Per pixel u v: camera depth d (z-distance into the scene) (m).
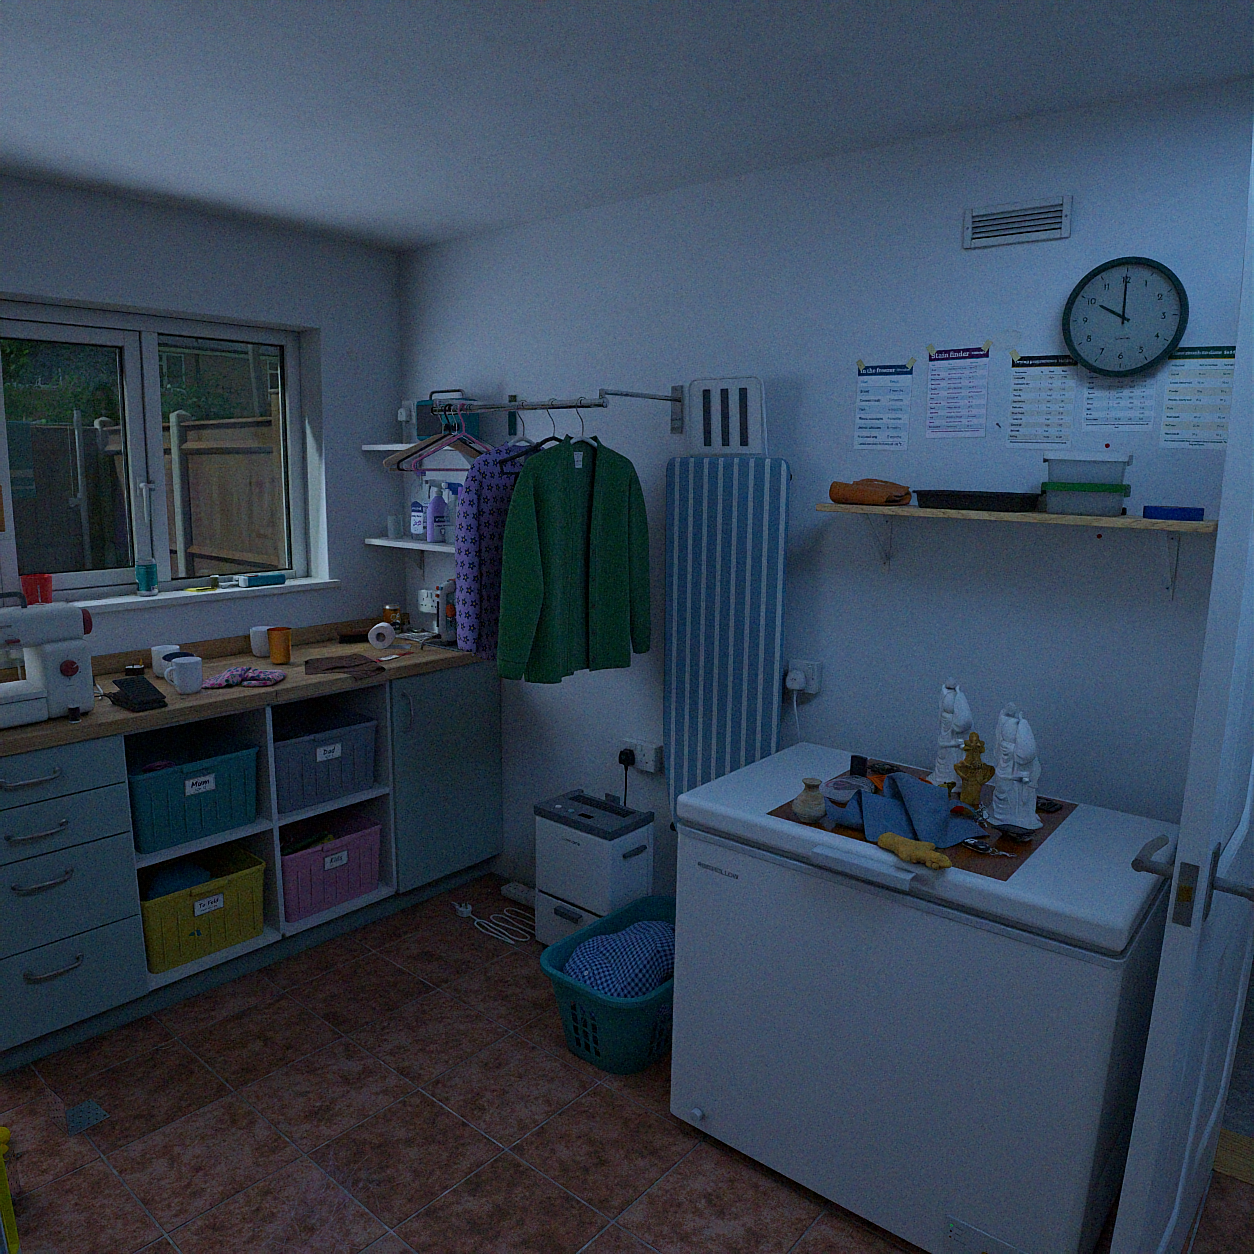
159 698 2.442
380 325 3.443
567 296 2.948
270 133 2.178
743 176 2.486
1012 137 2.031
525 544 2.389
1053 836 1.805
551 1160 2.056
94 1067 2.318
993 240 2.077
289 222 3.018
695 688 2.706
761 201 2.461
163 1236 1.800
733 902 1.963
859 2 1.519
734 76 1.841
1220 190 1.788
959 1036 1.662
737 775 2.156
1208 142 1.789
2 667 2.605
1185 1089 1.367
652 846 2.867
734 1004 1.995
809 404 2.449
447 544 3.265
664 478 2.790
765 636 2.527
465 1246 1.809
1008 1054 1.605
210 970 2.696
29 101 1.932
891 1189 1.793
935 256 2.182
